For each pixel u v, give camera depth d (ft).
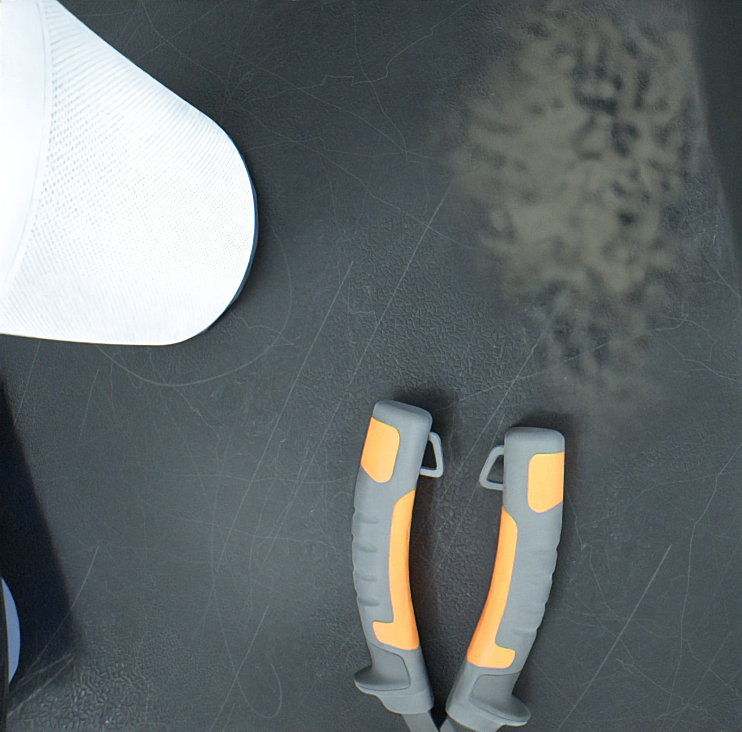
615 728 0.733
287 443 0.781
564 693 0.742
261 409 0.786
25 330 0.423
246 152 0.856
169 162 0.600
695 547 0.810
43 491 0.680
